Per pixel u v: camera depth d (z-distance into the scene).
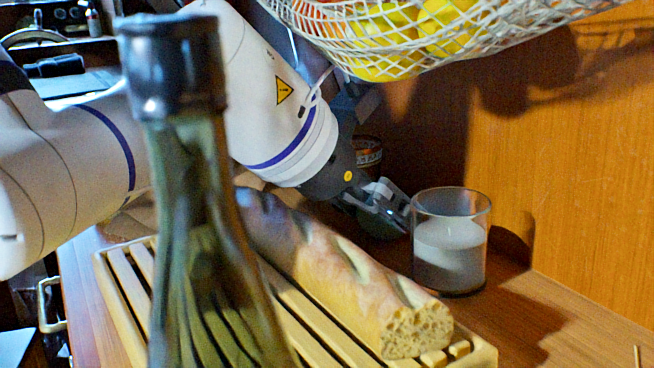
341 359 0.426
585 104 0.490
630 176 0.466
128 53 0.162
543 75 0.524
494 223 0.628
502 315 0.517
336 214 0.757
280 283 0.522
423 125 0.708
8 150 0.367
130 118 0.468
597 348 0.465
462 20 0.329
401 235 0.655
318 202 0.800
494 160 0.607
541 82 0.527
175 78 0.162
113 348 0.506
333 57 0.491
